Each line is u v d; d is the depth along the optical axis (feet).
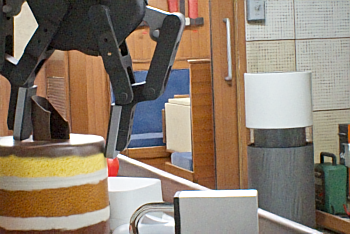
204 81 15.107
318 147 12.326
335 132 12.391
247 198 1.724
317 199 11.287
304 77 10.148
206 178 15.183
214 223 1.737
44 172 1.891
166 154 19.491
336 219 10.539
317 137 12.316
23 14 25.072
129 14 1.925
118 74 1.944
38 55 1.956
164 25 1.911
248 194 1.735
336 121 12.389
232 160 12.123
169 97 20.900
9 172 1.909
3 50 1.990
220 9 11.994
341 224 10.425
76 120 21.951
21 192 1.898
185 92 20.995
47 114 1.994
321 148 12.339
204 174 15.169
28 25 25.123
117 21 1.932
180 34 1.951
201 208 1.739
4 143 1.968
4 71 2.010
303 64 12.213
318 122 12.312
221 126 12.060
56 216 1.899
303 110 10.144
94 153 1.950
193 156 15.126
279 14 12.086
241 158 12.030
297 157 10.122
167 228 1.925
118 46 1.936
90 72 20.630
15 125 2.008
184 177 15.505
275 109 10.080
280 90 10.058
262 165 10.200
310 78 10.271
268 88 10.093
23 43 25.103
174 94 20.925
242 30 11.931
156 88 1.932
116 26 1.934
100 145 1.974
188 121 17.838
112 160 2.600
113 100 20.508
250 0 11.834
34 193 1.893
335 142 12.396
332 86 12.348
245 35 11.946
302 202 10.170
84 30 1.949
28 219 1.897
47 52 2.002
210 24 12.006
